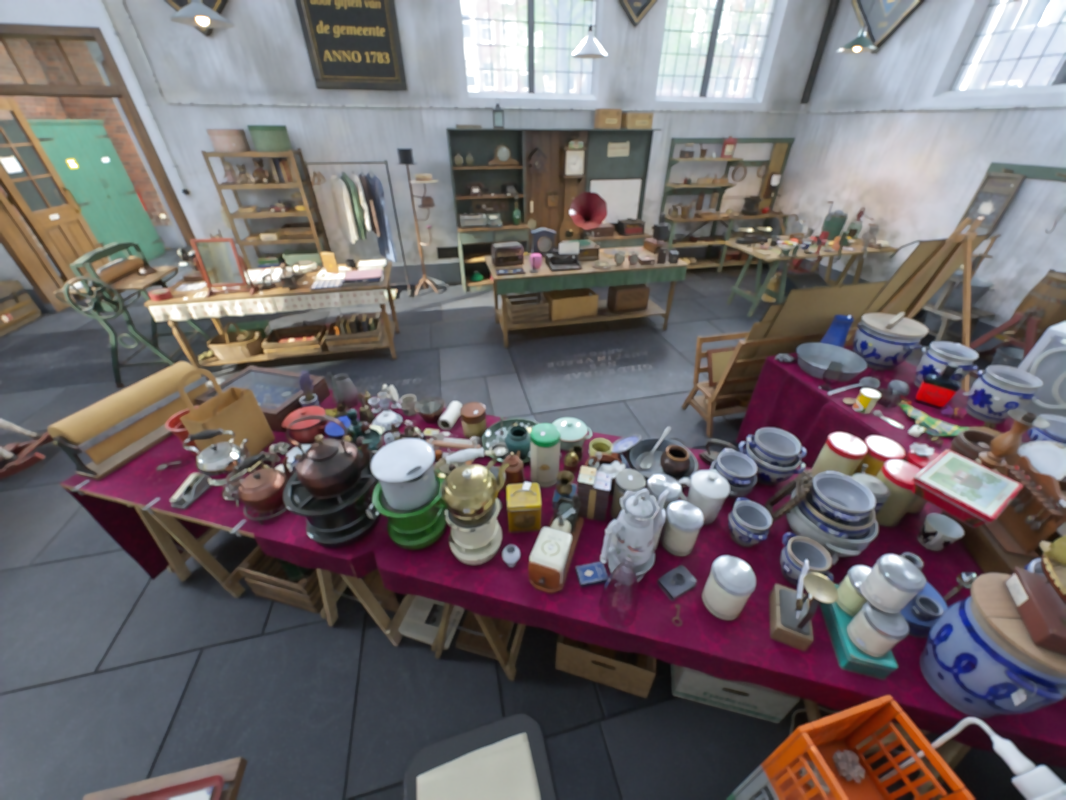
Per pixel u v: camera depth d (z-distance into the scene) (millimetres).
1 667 1706
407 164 4570
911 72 4354
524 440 1621
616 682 1620
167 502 1499
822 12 5071
